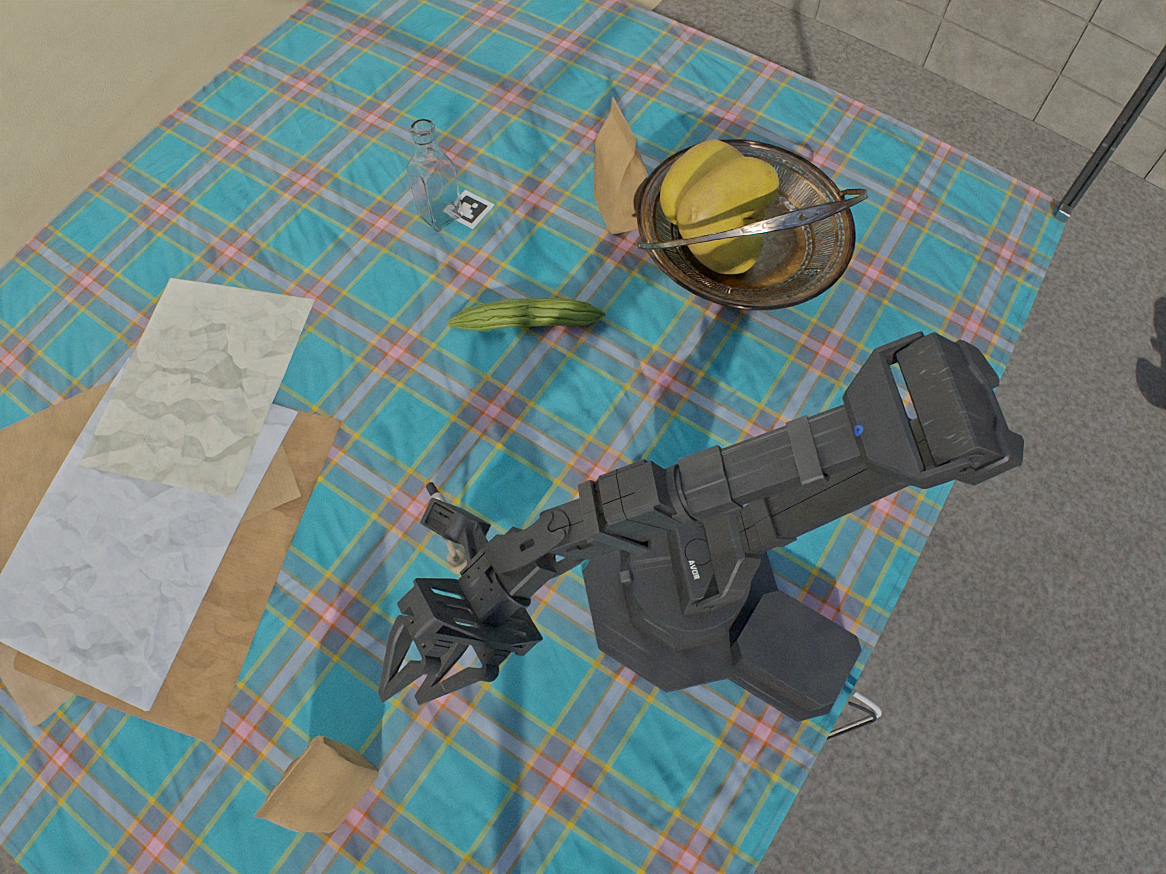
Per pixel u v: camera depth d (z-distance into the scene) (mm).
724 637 869
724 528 743
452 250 1098
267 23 1361
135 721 825
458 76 1250
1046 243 1124
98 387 1000
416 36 1293
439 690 715
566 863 777
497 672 717
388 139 1189
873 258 1103
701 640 840
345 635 873
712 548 750
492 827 791
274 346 1029
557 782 811
